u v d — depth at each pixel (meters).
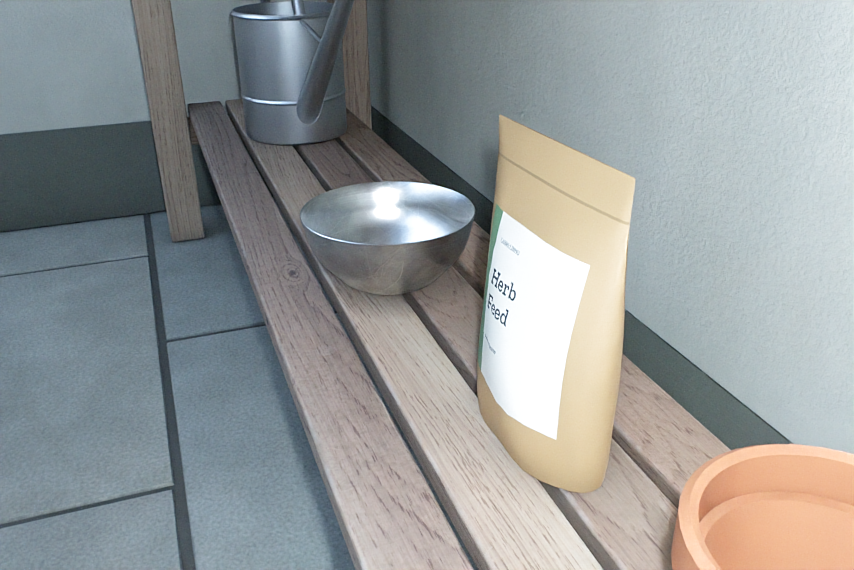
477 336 0.611
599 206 0.387
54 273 1.234
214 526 0.737
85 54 1.319
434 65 1.134
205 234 1.371
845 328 0.508
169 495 0.775
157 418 0.890
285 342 0.605
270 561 0.698
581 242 0.397
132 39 1.334
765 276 0.569
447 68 1.088
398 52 1.280
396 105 1.335
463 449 0.487
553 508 0.440
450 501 0.452
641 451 0.485
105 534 0.729
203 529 0.734
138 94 1.373
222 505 0.763
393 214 0.747
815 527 0.327
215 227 1.399
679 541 0.286
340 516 0.444
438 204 0.731
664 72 0.641
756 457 0.320
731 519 0.323
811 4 0.492
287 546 0.714
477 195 1.054
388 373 0.565
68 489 0.785
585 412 0.423
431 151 1.205
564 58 0.787
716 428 0.648
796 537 0.330
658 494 0.450
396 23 1.266
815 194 0.514
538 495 0.450
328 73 0.957
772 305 0.567
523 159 0.447
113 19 1.311
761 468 0.324
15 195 1.372
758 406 0.598
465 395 0.540
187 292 1.172
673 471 0.467
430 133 1.197
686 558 0.278
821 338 0.528
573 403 0.423
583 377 0.414
